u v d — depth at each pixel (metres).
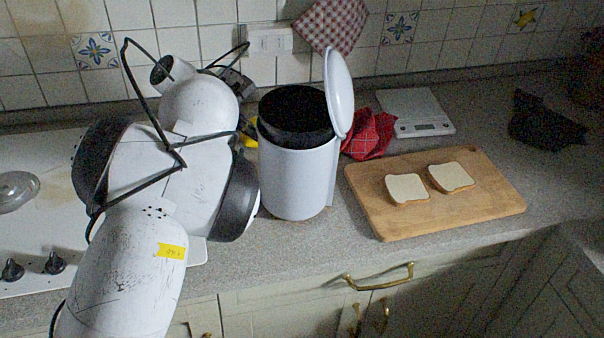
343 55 1.255
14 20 1.065
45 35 1.107
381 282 1.132
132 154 0.502
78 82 1.203
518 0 1.351
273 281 0.960
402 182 1.104
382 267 1.099
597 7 1.434
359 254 0.984
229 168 0.542
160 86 0.896
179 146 0.520
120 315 0.448
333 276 1.076
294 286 1.065
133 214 0.467
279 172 0.924
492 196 1.100
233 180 0.530
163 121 0.573
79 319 0.455
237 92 1.071
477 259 1.171
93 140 0.499
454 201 1.083
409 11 1.292
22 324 0.860
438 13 1.314
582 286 1.084
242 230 0.545
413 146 1.248
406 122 1.292
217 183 0.523
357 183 1.111
